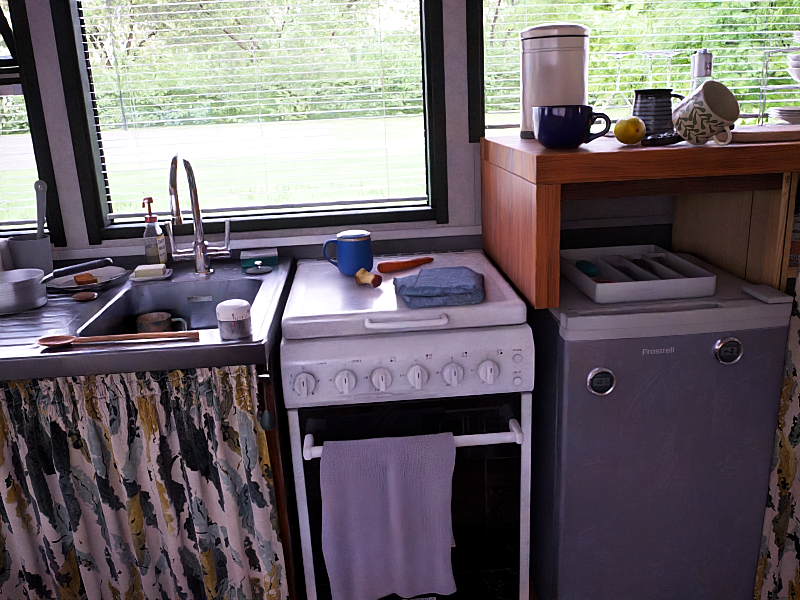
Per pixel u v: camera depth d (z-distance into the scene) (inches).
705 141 53.07
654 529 60.13
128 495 51.45
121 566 53.80
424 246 76.51
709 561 61.67
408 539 54.78
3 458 50.29
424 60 72.52
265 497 53.15
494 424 56.17
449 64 71.24
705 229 70.27
